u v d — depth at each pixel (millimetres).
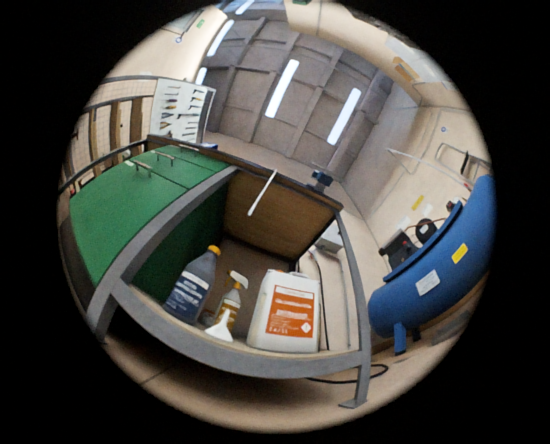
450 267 202
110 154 266
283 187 596
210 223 630
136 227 178
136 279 169
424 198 1086
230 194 715
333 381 164
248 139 3728
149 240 181
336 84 2349
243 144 3429
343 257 1274
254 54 1953
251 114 3405
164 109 653
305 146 3817
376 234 1963
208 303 547
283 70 2339
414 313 309
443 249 300
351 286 989
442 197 747
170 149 503
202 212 494
